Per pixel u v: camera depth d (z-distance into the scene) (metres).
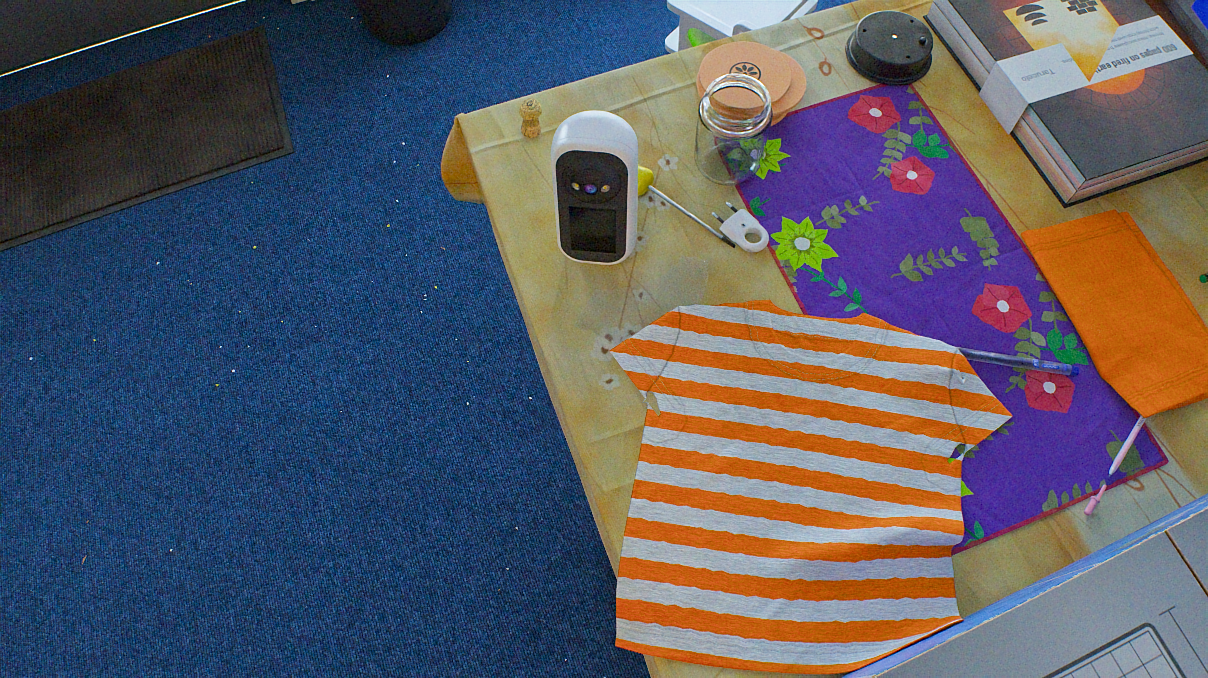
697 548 0.672
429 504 1.457
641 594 0.655
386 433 1.520
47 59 1.973
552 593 1.381
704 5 1.513
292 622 1.373
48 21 1.888
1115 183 0.806
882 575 0.657
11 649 1.364
